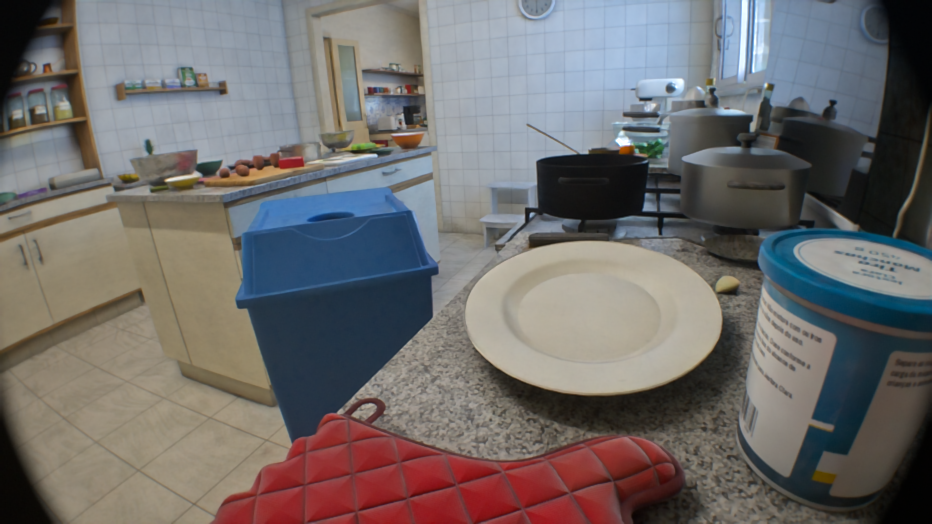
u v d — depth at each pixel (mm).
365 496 190
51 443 1440
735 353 326
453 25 3409
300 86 4176
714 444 239
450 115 3683
